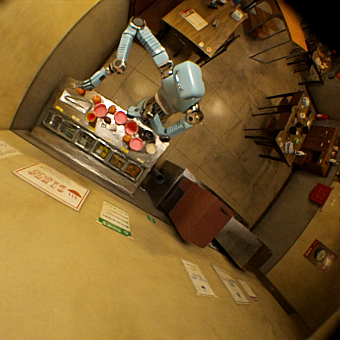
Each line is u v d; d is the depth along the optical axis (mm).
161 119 1372
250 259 1323
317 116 2185
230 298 816
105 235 688
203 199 1084
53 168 918
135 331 343
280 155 1840
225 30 1053
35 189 622
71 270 414
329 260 1298
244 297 922
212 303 668
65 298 323
